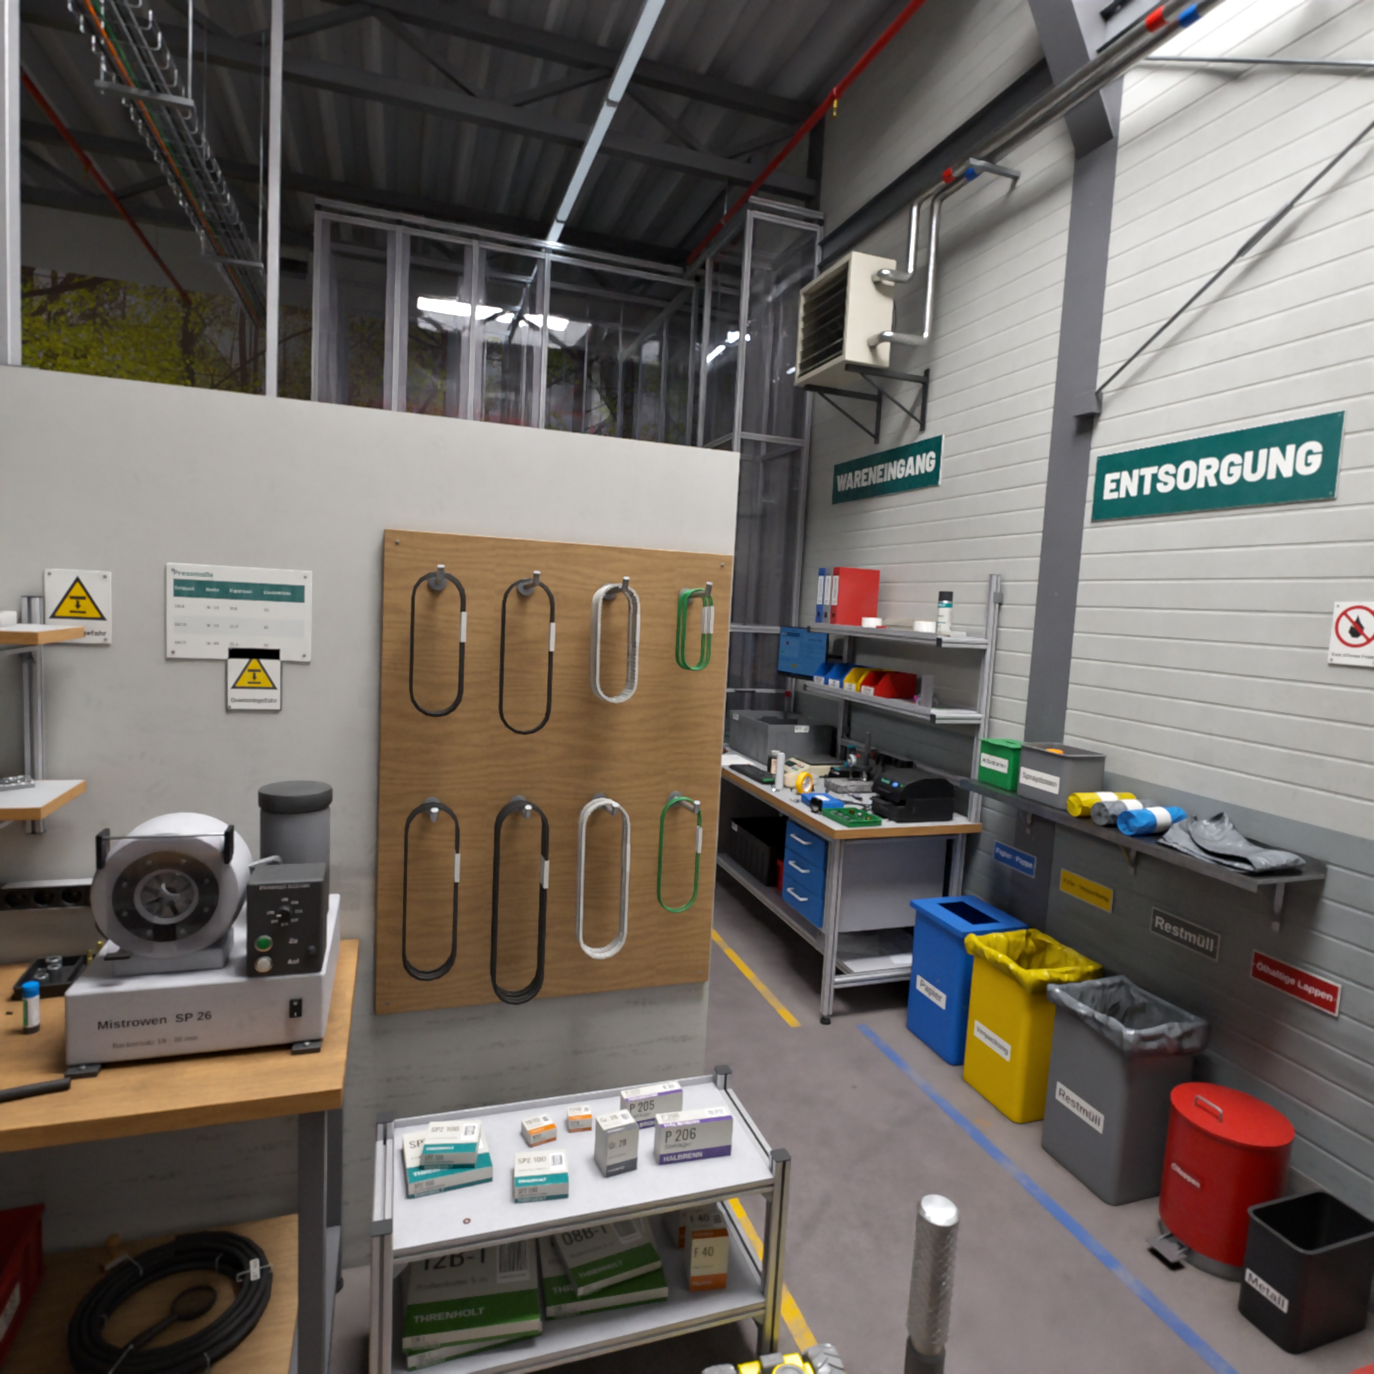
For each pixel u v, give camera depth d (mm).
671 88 5104
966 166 3552
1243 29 2642
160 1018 1503
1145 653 2958
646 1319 1829
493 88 5575
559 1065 2326
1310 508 2426
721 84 5152
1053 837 3351
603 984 2322
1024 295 3575
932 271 3955
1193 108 2811
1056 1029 2809
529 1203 1747
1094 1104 2648
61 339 7551
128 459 1845
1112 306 3125
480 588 2104
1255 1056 2543
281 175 6574
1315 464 2408
